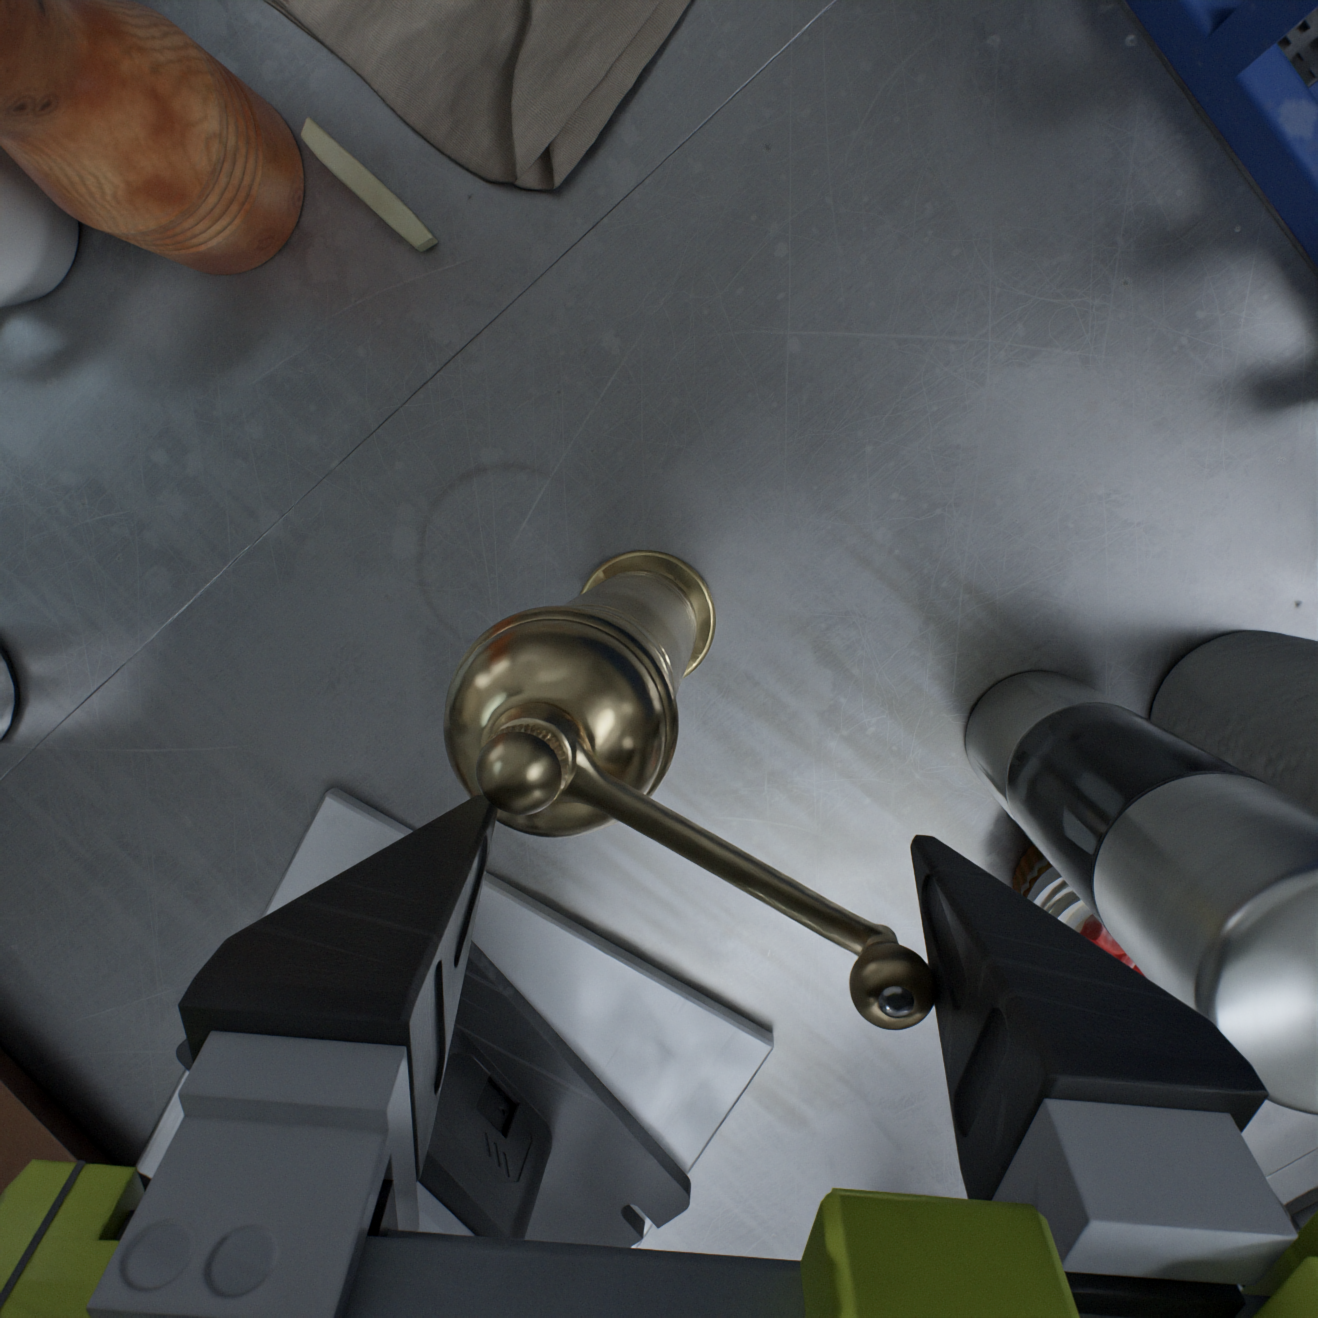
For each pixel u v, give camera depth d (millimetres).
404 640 344
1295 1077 158
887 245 303
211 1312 84
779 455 319
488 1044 352
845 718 334
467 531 334
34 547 351
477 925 353
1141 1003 119
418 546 337
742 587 328
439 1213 296
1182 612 316
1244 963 156
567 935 350
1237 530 309
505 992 349
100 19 234
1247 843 169
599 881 355
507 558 335
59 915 381
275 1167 96
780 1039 360
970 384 308
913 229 301
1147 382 303
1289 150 267
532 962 354
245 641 350
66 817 372
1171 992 173
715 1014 351
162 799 366
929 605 323
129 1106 395
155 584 349
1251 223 292
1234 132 280
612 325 316
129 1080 393
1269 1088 160
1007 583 320
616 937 359
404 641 344
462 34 299
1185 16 265
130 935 379
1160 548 313
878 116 296
